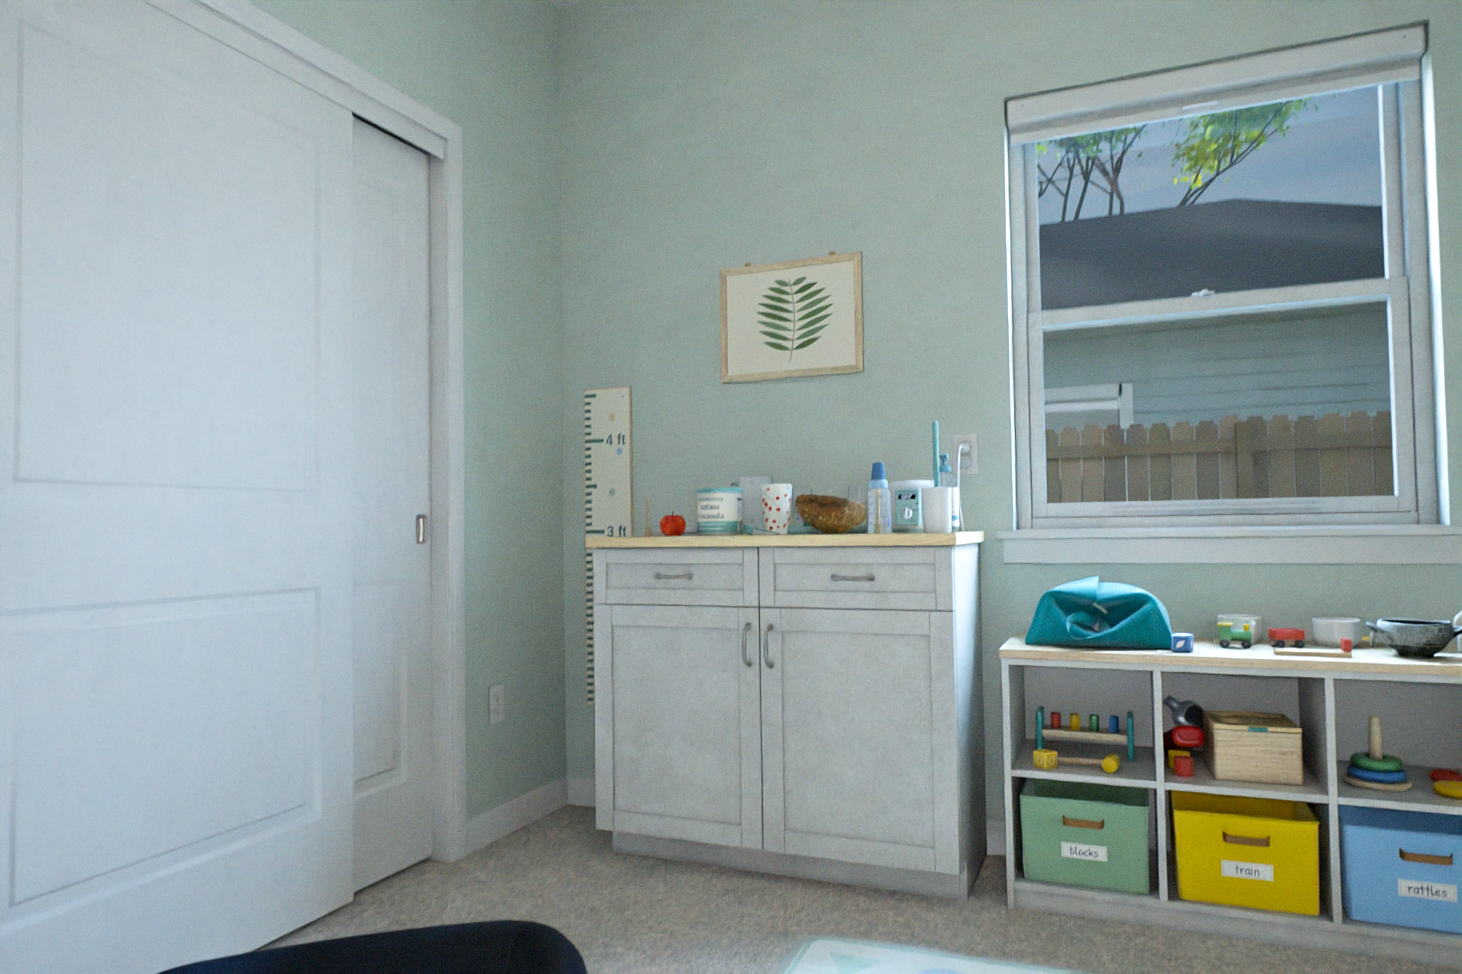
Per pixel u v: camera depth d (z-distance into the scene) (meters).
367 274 2.471
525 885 2.436
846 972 1.919
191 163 1.966
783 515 2.535
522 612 2.970
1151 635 2.200
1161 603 2.315
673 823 2.505
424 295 2.668
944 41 2.734
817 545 2.350
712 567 2.487
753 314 2.934
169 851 1.885
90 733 1.745
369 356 2.470
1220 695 2.391
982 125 2.685
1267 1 2.411
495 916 2.243
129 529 1.821
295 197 2.212
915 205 2.755
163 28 1.914
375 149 2.507
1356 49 2.338
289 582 2.165
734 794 2.446
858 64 2.834
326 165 2.298
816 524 2.444
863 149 2.821
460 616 2.671
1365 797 1.980
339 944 1.529
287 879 2.138
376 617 2.468
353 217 2.431
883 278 2.788
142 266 1.862
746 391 2.951
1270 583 2.377
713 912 2.247
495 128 2.908
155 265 1.887
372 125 2.506
